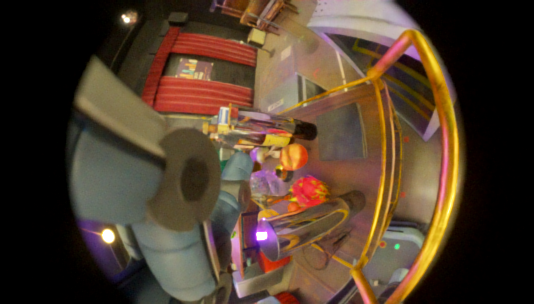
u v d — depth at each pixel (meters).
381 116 0.166
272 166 0.594
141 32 1.329
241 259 1.306
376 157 0.212
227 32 2.523
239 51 2.599
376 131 0.210
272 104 1.270
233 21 2.290
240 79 2.816
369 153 0.227
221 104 2.491
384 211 0.182
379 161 0.205
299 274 1.327
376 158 0.211
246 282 1.346
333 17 0.199
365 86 0.220
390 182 0.180
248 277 1.408
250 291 1.358
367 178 0.228
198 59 2.273
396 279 0.108
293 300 0.987
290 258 1.488
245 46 2.624
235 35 2.644
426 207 0.367
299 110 0.436
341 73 0.978
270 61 2.274
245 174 0.072
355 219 0.240
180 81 1.993
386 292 0.090
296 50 1.545
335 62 1.015
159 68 1.693
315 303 0.943
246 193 0.068
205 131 0.332
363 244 0.206
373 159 0.218
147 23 1.325
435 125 0.187
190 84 2.118
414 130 0.483
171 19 1.471
